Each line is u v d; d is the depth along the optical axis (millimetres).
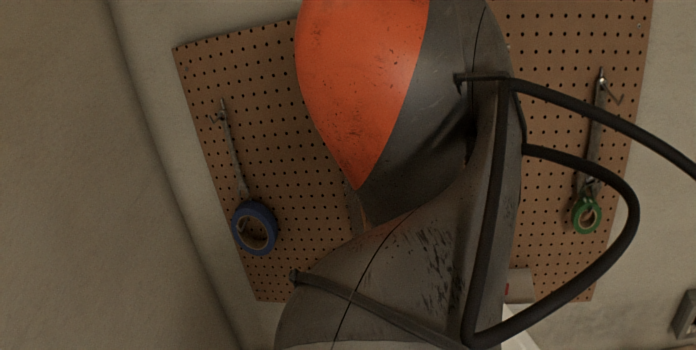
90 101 656
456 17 243
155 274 847
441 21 240
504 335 143
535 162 684
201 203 926
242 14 665
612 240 764
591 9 526
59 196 583
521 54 590
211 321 1073
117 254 728
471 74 227
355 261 175
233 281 1058
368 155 270
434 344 147
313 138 746
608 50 550
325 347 160
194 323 990
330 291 170
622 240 149
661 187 672
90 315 642
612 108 597
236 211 834
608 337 923
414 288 163
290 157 778
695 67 536
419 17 236
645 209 707
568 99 193
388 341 153
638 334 900
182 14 681
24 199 507
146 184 827
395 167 270
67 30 587
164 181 892
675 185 662
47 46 544
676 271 770
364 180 294
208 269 1054
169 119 813
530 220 751
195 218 958
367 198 314
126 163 762
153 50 730
